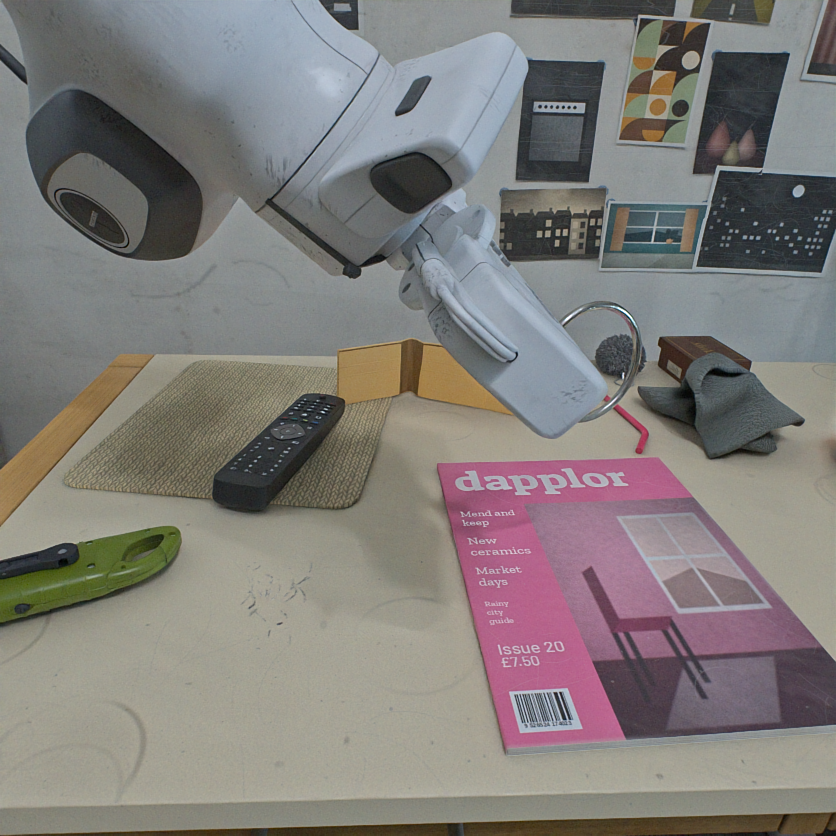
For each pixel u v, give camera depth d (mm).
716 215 938
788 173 915
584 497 548
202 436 630
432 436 652
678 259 964
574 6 814
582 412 268
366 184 253
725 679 377
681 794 323
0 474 563
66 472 563
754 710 358
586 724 347
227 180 279
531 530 503
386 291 968
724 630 412
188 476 563
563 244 947
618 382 795
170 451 602
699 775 328
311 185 261
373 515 525
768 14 826
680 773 329
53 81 265
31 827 311
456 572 464
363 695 366
